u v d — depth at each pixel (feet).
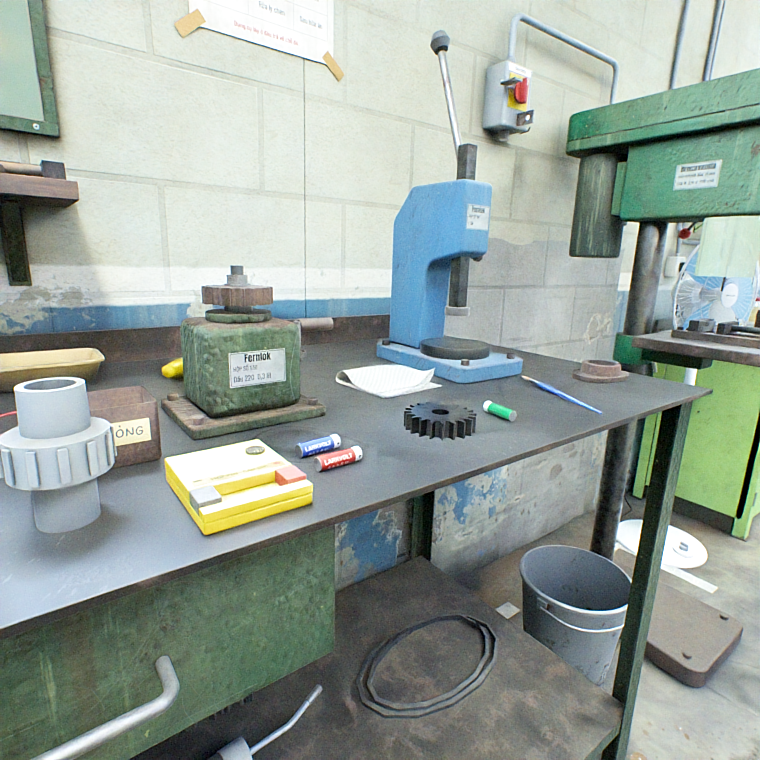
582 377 2.811
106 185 2.770
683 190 4.099
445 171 4.224
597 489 7.228
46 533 1.155
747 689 4.289
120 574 1.017
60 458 1.079
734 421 6.537
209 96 2.990
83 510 1.183
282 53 3.195
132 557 1.074
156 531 1.177
